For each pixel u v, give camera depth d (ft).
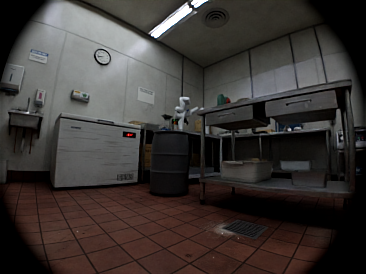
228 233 3.005
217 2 9.041
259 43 12.460
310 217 3.579
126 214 3.896
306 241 2.457
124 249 2.343
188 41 12.788
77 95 8.289
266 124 4.924
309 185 3.492
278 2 8.469
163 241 2.672
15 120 5.694
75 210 3.857
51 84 7.633
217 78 15.359
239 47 13.185
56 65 7.809
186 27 11.271
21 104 6.679
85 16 8.881
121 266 1.924
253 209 4.483
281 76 11.257
